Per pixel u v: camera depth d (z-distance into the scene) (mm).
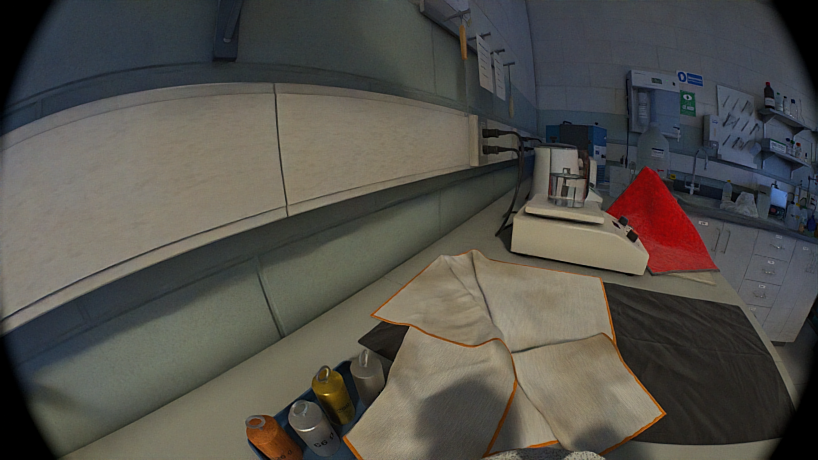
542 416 151
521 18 1212
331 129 238
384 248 419
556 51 1427
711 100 756
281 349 246
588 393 154
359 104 262
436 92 479
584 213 369
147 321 133
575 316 267
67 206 52
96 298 89
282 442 109
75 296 57
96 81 63
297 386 198
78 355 60
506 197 953
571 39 1315
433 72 459
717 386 86
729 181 735
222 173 157
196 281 180
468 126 514
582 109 1483
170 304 156
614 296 287
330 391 146
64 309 56
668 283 280
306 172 224
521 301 312
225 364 204
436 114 400
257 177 184
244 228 182
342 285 351
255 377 200
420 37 403
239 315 222
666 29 787
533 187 619
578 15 1190
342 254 343
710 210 670
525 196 963
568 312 277
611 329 227
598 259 355
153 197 112
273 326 260
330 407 149
